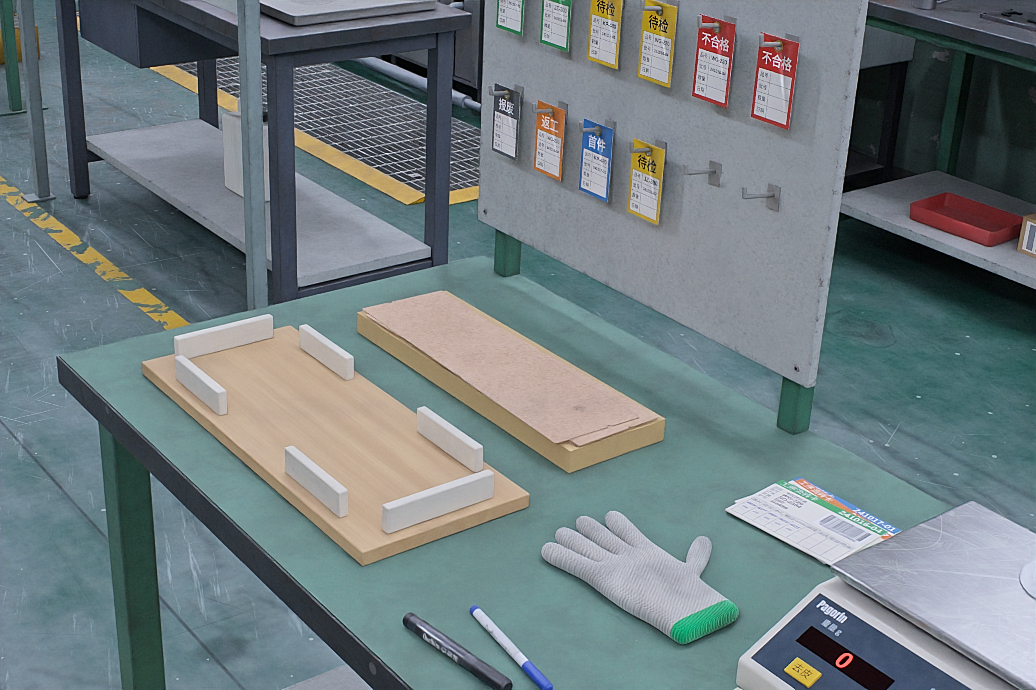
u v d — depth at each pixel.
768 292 1.832
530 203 2.180
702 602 1.500
